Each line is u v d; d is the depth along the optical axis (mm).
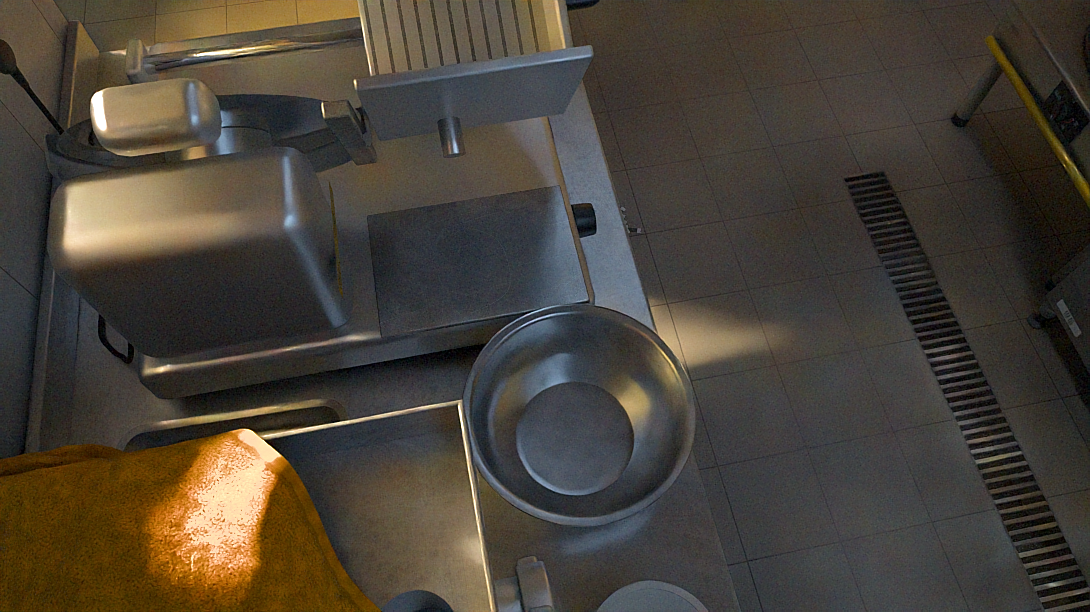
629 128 2139
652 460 870
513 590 590
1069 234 1994
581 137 1103
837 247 1969
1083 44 1747
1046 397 1790
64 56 1091
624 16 2335
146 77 982
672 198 2033
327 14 2327
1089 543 1641
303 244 705
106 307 726
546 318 871
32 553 476
